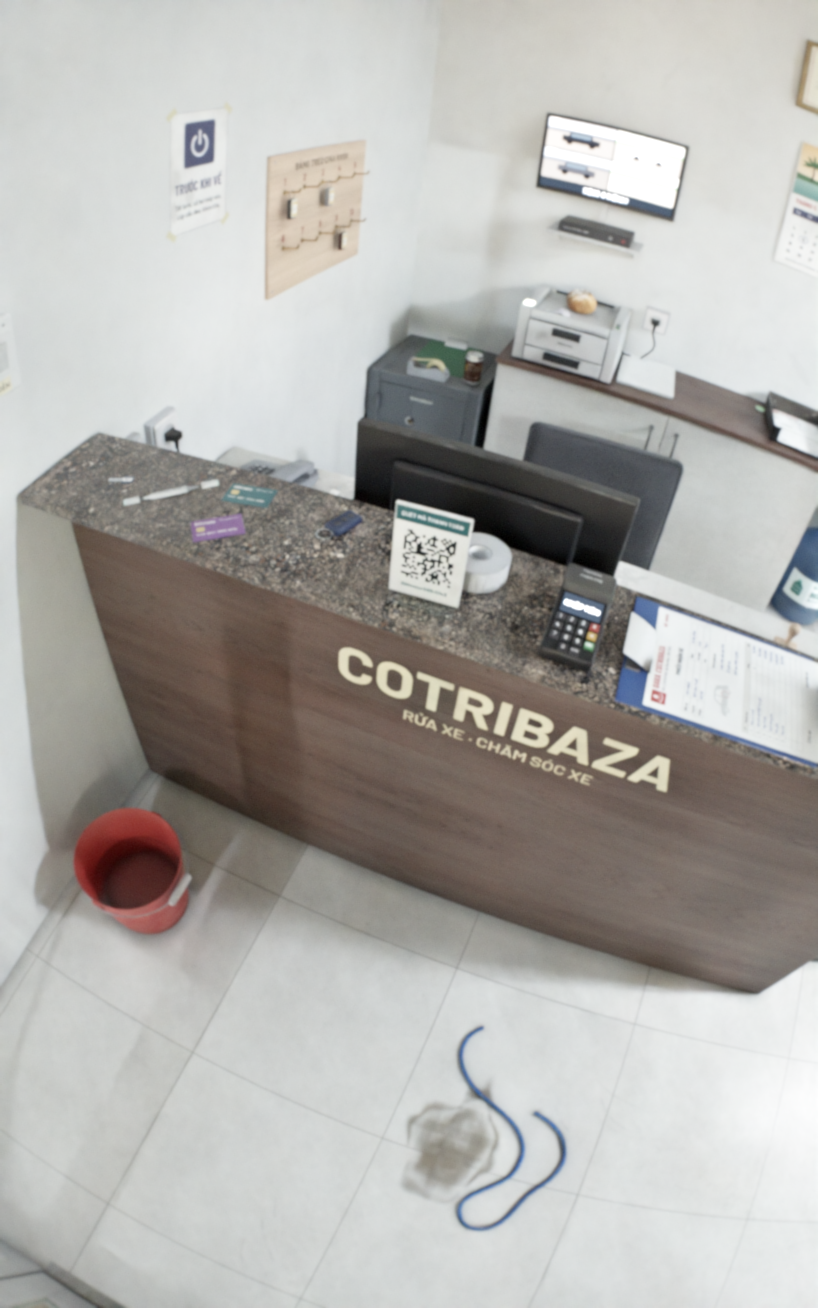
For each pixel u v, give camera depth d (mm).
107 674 1652
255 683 1439
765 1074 1451
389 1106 1398
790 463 2168
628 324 2456
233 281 1548
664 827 1261
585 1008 1606
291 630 1277
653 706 925
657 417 2275
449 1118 1385
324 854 1868
